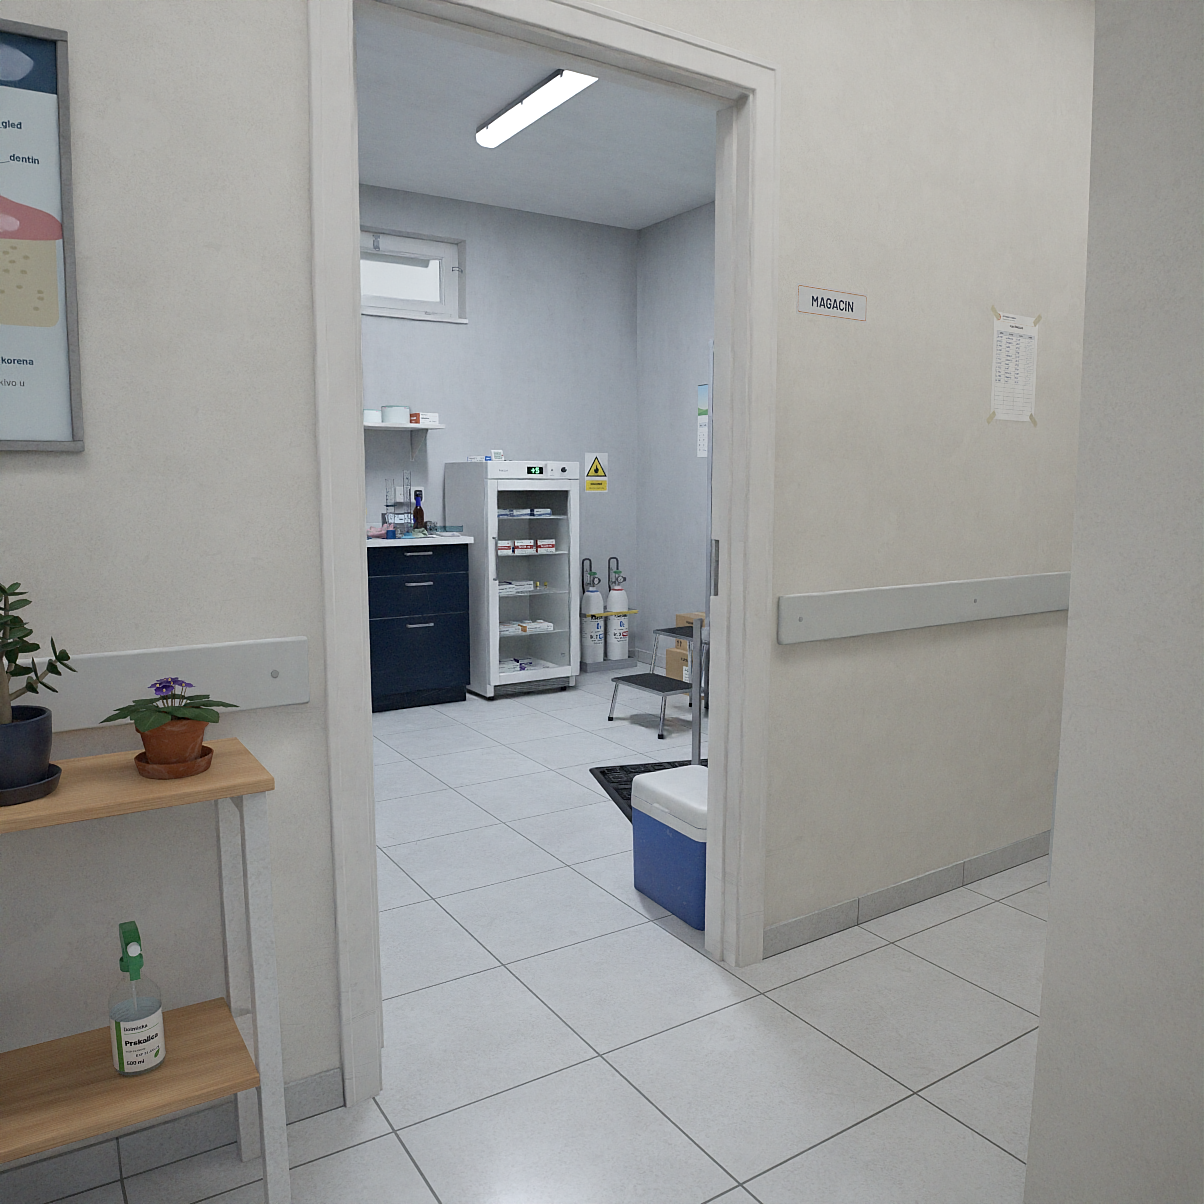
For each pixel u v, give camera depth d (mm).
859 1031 2053
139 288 1473
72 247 1405
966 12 2441
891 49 2305
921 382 2483
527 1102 1814
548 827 3292
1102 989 843
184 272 1506
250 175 1544
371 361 5220
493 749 4255
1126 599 805
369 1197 1559
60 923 1503
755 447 2181
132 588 1514
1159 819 792
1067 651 855
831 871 2487
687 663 5316
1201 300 736
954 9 2415
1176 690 774
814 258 2235
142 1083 1384
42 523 1435
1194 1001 774
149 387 1497
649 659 6245
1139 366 782
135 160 1450
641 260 6047
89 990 1536
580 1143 1698
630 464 6220
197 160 1498
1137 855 810
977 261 2559
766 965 2343
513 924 2563
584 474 6038
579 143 4490
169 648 1540
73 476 1451
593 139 4436
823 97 2200
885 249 2361
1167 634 778
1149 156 761
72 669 1316
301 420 1633
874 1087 1857
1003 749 2852
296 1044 1740
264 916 1404
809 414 2276
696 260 5585
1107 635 822
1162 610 780
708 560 4941
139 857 1560
